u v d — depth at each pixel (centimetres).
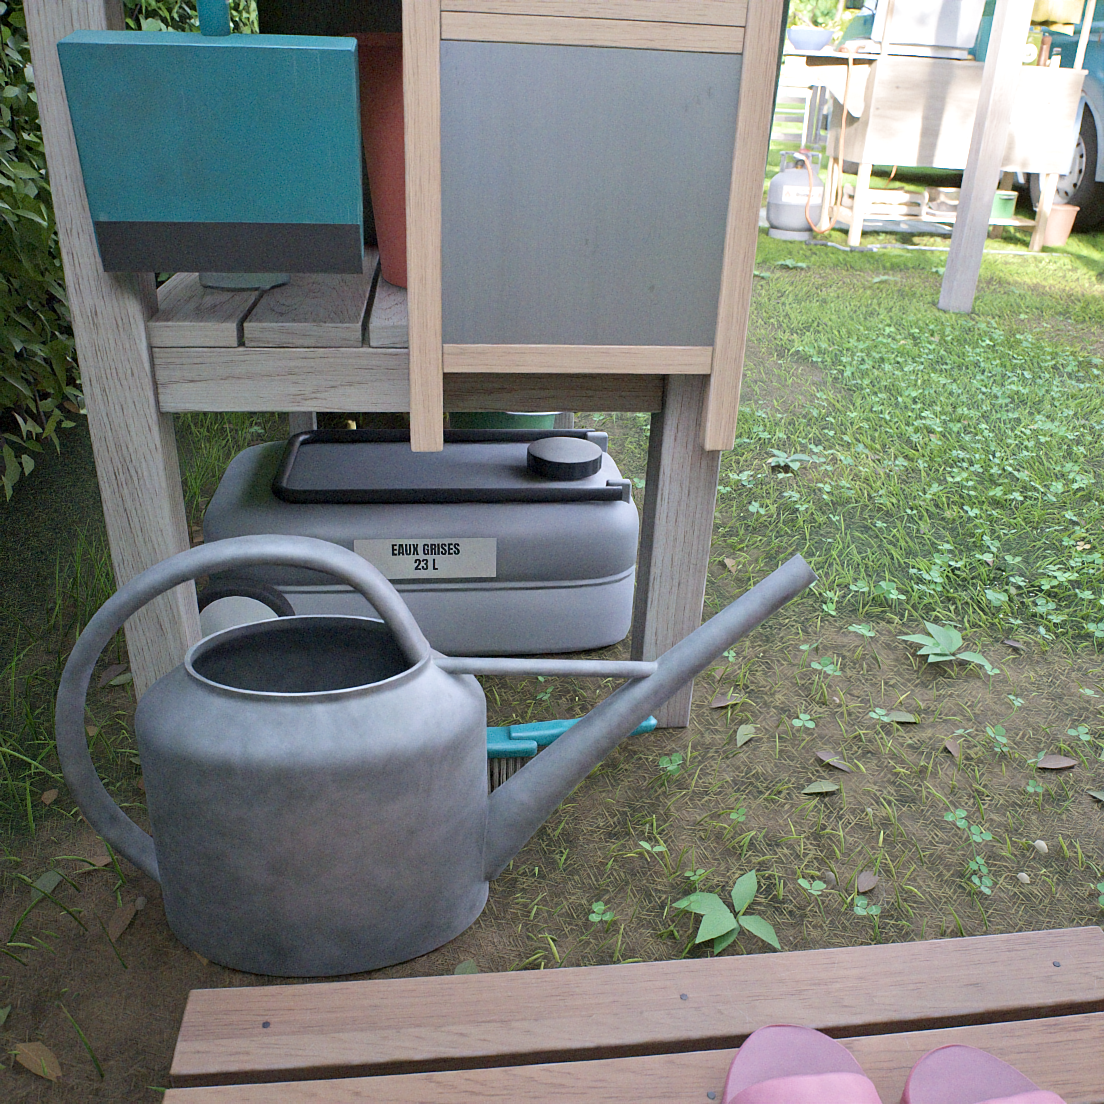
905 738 108.3
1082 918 85.0
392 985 71.6
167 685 71.6
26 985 74.4
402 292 98.8
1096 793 100.1
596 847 91.1
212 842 71.0
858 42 434.8
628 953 80.1
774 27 74.8
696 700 113.5
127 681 111.4
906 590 140.4
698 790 99.1
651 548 98.6
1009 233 521.1
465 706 73.4
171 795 70.6
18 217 128.4
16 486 161.8
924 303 326.6
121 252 77.5
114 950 78.0
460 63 73.6
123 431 86.7
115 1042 70.5
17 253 122.6
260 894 72.4
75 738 72.7
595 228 79.9
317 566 68.5
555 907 84.3
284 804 68.7
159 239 77.2
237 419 196.2
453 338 82.3
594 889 86.4
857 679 118.8
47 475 166.5
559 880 87.2
